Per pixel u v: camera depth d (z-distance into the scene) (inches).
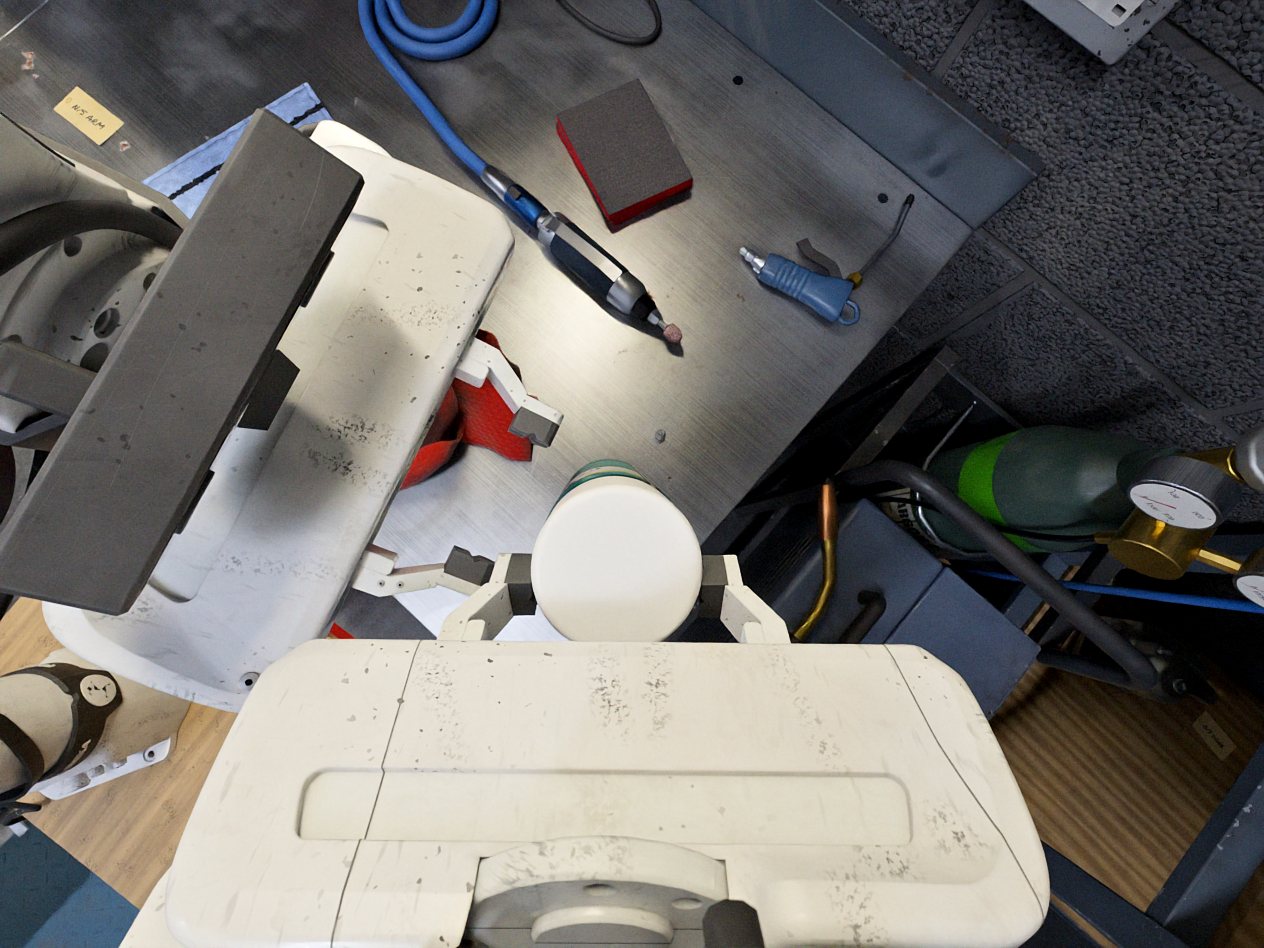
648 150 22.75
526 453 21.80
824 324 22.94
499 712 5.70
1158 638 31.15
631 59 24.28
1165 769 33.91
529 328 22.66
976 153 21.02
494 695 5.86
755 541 37.34
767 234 23.39
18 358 4.79
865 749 5.42
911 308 31.31
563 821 4.97
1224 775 33.94
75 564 4.79
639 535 7.47
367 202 7.64
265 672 6.09
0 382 4.74
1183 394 23.80
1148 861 33.23
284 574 7.24
